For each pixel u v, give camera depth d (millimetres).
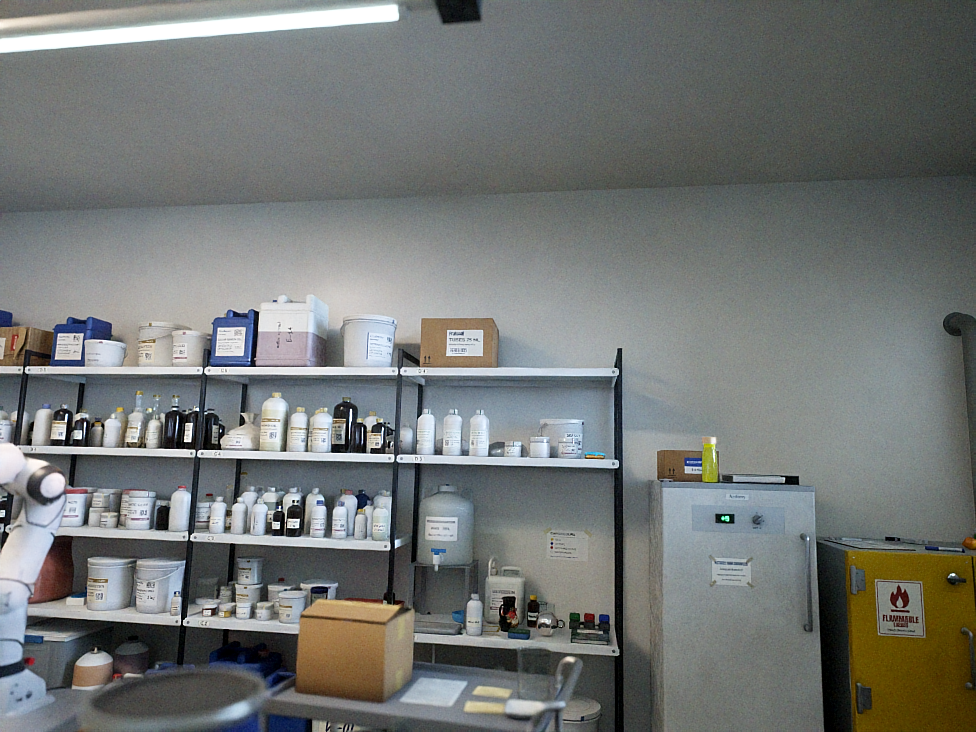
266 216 3967
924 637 2568
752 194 3538
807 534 2668
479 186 3671
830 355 3362
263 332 3387
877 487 3242
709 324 3477
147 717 906
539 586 3423
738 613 2666
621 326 3546
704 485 2754
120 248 4091
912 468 3230
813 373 3363
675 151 3210
